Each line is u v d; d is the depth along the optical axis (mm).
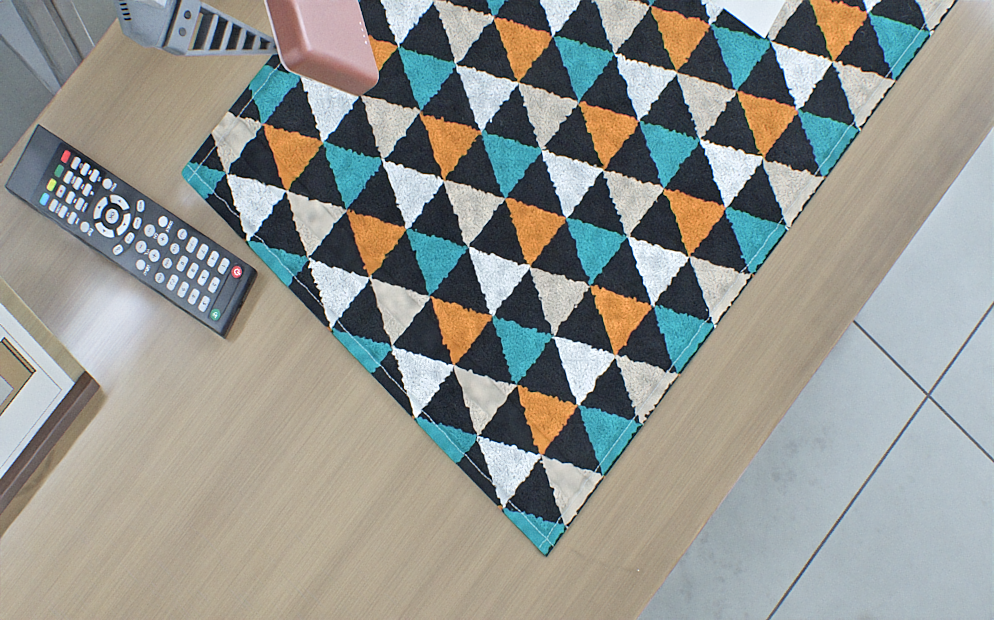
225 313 1690
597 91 1736
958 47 1745
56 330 1710
